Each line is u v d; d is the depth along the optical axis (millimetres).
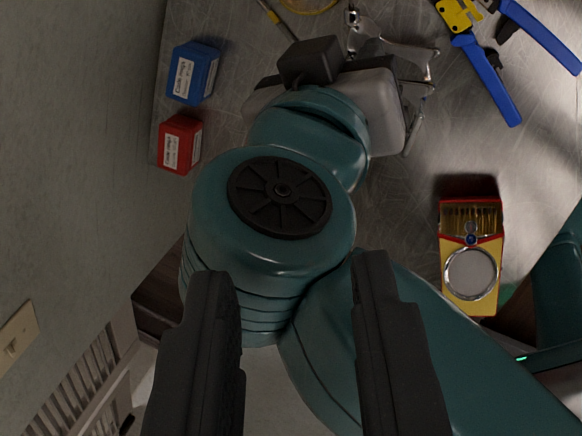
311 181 181
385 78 240
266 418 1519
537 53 361
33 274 473
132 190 652
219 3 444
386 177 497
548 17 336
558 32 340
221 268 160
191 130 518
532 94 385
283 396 1606
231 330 131
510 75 384
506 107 387
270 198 166
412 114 442
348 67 268
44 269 494
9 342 451
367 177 505
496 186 454
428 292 168
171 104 538
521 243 479
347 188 208
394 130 251
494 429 135
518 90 389
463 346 156
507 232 478
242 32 456
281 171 178
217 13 452
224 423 107
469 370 149
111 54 452
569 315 833
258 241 156
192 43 470
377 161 490
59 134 427
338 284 159
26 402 537
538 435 137
